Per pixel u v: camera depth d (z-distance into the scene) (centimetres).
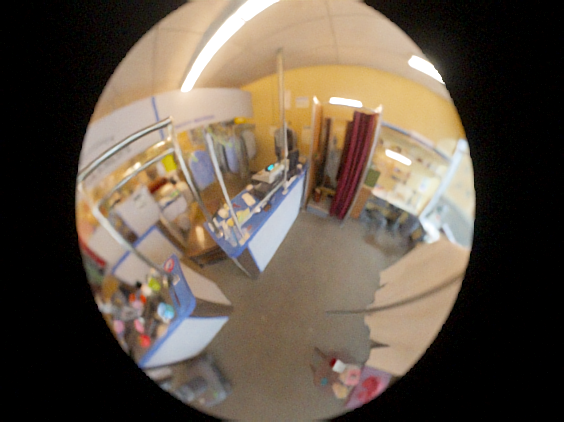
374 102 94.2
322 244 166.5
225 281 127.7
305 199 209.6
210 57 63.5
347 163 123.0
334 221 201.0
